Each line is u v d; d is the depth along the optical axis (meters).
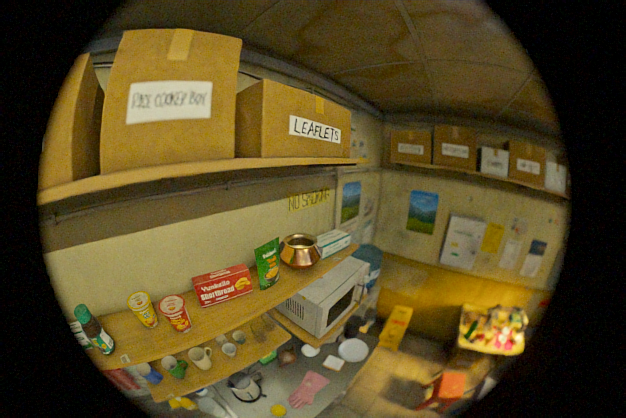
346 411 0.827
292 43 0.598
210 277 0.540
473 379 0.602
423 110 1.354
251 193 0.760
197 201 0.590
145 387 0.299
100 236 0.316
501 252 0.970
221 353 0.578
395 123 1.601
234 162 0.359
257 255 0.617
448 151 1.112
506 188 0.909
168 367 0.381
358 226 1.607
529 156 0.565
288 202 0.926
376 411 0.758
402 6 0.272
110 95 0.162
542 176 0.479
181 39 0.222
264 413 0.478
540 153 0.466
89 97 0.141
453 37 0.316
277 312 0.904
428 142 1.206
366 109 1.345
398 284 1.818
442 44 0.389
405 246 1.733
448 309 1.370
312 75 0.848
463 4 0.137
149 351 0.258
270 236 0.876
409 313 1.512
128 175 0.205
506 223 0.936
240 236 0.750
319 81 0.896
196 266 0.609
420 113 1.406
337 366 0.825
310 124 0.528
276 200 0.868
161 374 0.343
